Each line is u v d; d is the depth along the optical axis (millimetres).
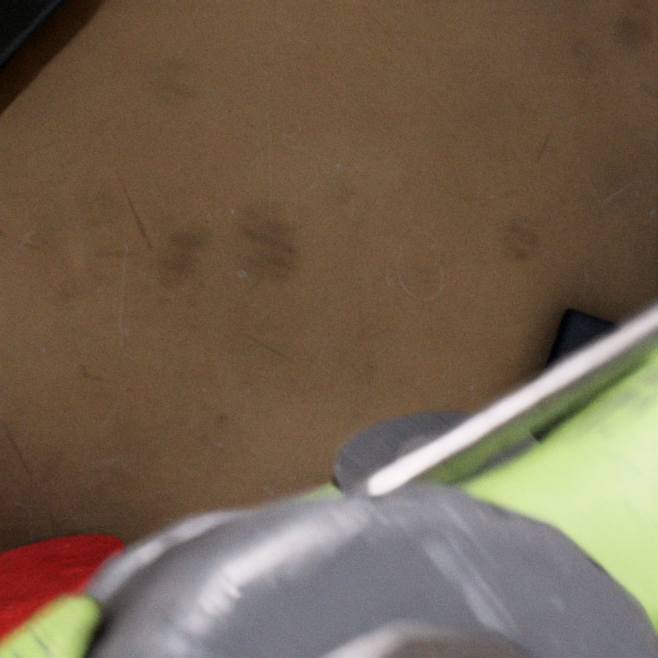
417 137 304
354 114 297
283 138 292
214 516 54
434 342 316
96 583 54
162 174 284
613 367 56
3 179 272
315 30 289
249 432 304
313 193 297
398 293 310
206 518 54
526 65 310
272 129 291
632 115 323
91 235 281
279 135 291
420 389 318
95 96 275
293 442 309
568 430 54
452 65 303
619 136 323
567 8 311
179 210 287
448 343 318
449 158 308
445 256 313
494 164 312
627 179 327
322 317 304
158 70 279
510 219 317
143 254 286
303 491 312
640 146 326
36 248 277
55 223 278
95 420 290
